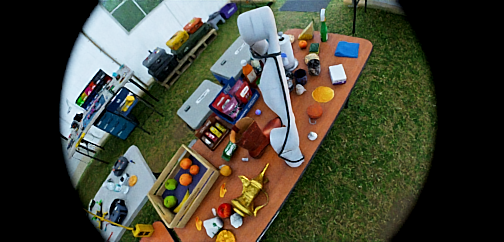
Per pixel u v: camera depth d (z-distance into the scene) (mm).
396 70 1605
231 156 1008
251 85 1239
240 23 453
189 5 3397
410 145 1255
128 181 1291
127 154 1471
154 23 3063
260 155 952
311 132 837
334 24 2318
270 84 523
